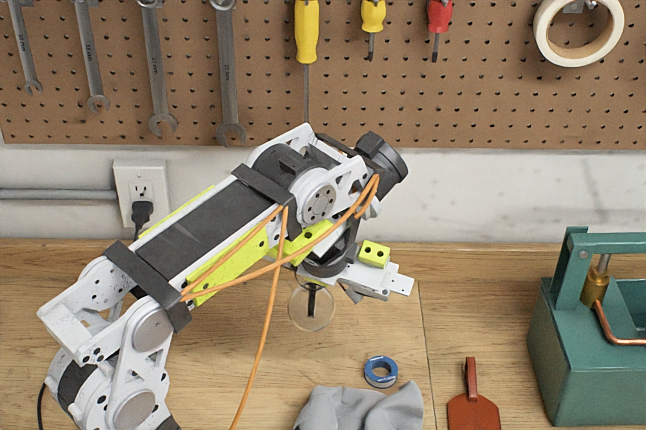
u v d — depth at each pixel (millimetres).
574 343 1084
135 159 1215
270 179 751
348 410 1135
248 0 1037
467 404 1159
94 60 1053
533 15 1050
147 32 1028
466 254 1309
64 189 1241
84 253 1307
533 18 1053
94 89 1079
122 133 1167
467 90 1122
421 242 1315
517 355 1236
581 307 1131
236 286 1334
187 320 693
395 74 1105
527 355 1236
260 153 765
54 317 670
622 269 1331
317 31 1021
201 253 701
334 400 1151
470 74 1106
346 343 1248
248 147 1202
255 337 1255
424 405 1166
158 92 1081
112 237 1315
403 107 1139
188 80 1111
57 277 1341
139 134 1168
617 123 1156
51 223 1296
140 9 1045
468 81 1112
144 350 676
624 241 1062
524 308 1307
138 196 1234
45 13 1048
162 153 1209
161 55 1050
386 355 1232
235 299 1313
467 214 1285
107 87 1118
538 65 1097
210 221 726
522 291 1334
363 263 928
